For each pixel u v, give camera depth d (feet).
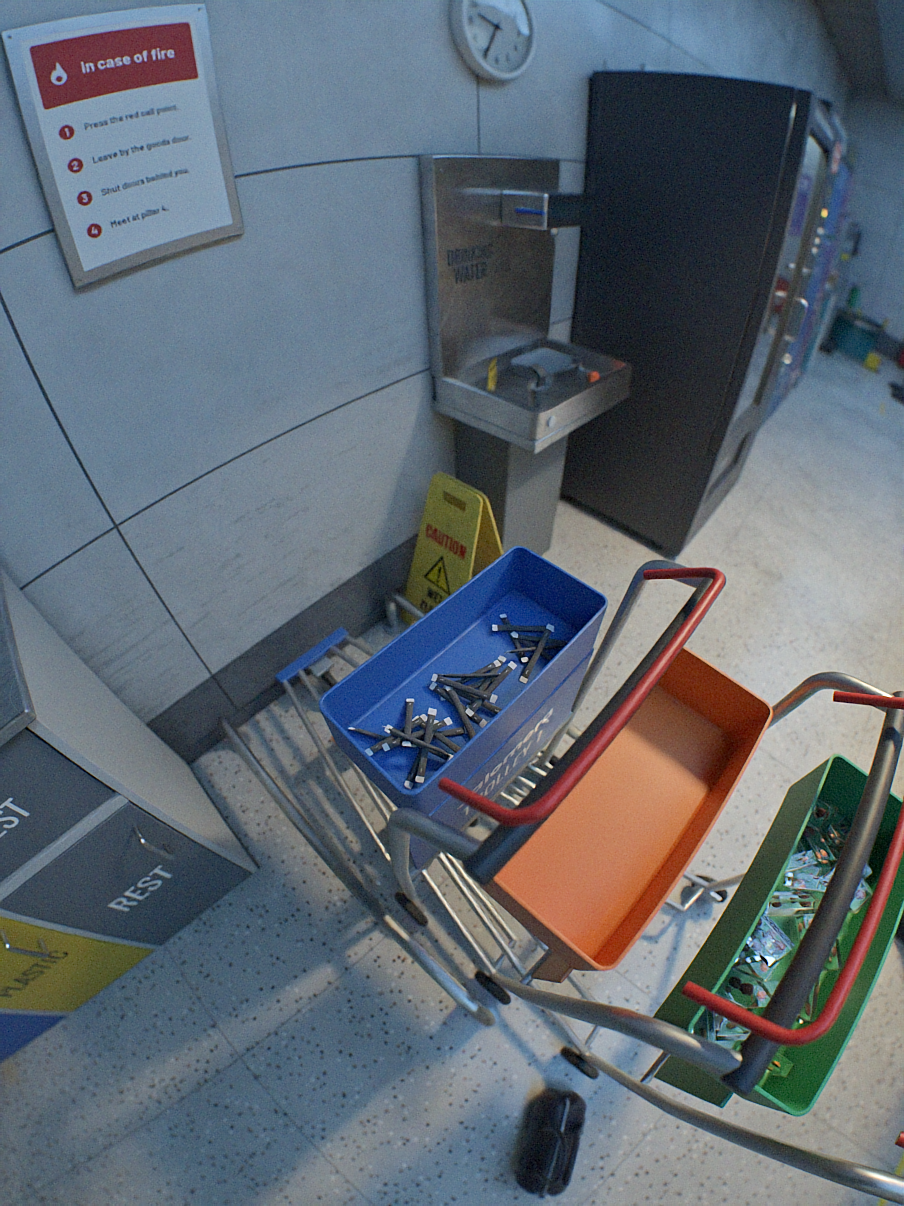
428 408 4.764
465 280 3.877
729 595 6.223
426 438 5.001
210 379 3.039
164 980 3.517
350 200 2.880
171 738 4.616
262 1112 2.791
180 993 3.451
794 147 2.541
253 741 5.199
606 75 3.131
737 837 4.148
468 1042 3.217
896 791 4.122
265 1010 3.404
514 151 3.444
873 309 13.732
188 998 3.427
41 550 2.758
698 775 2.154
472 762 2.155
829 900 1.066
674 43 3.487
